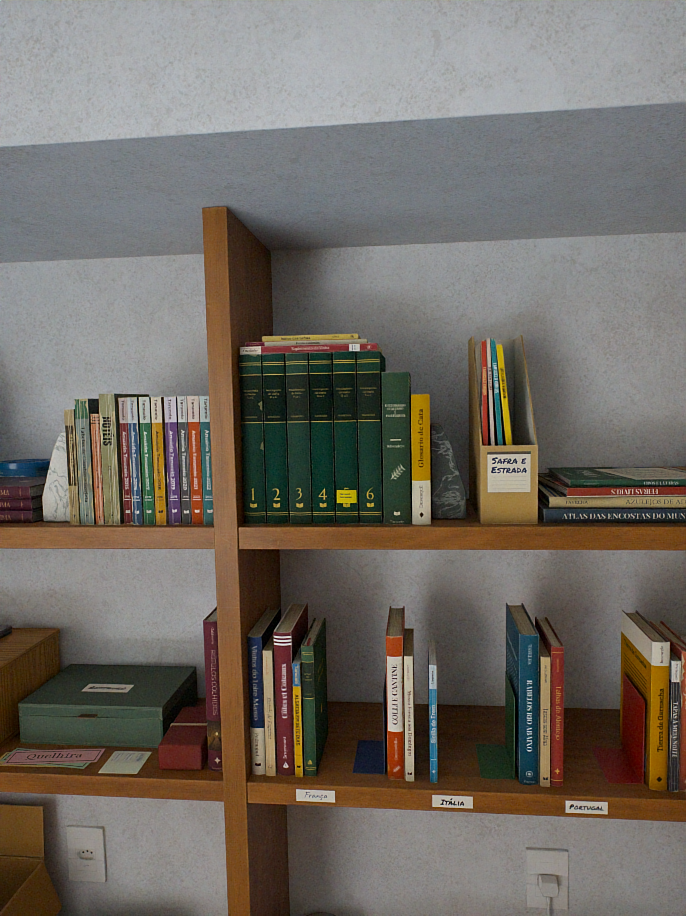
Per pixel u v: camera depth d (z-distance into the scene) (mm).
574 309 1279
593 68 703
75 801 1477
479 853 1389
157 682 1319
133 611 1425
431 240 1271
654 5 691
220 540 1065
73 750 1208
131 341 1377
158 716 1210
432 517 1095
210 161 837
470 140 787
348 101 732
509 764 1135
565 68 705
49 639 1390
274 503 1081
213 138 766
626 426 1287
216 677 1120
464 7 711
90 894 1492
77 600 1437
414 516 1057
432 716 1079
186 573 1406
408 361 1321
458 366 1311
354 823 1413
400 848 1407
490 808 1059
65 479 1135
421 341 1315
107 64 756
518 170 893
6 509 1146
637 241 1257
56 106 766
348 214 1085
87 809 1476
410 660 1076
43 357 1399
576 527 1009
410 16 717
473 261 1292
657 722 1045
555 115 723
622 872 1361
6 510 1152
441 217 1114
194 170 868
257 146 792
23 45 764
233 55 740
